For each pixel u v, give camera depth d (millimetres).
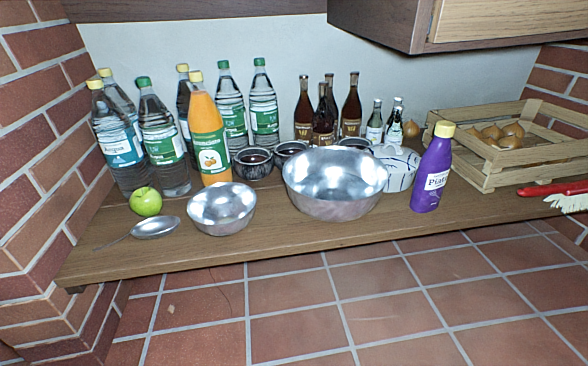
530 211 722
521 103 1002
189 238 683
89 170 774
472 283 902
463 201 761
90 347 698
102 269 615
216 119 733
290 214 743
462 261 974
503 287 887
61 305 619
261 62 811
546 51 1044
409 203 762
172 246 663
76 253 656
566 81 992
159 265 623
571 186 686
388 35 509
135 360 749
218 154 774
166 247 661
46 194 617
